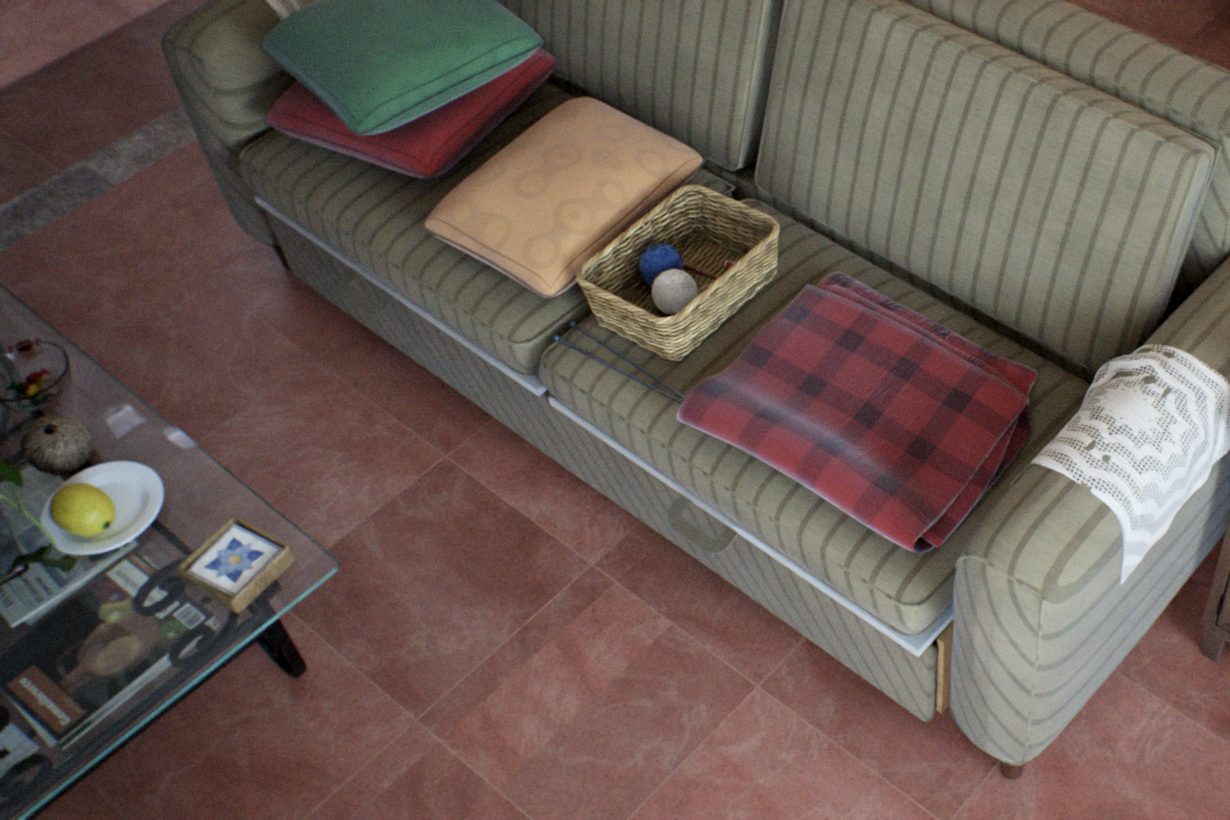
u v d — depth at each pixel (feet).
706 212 8.610
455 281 8.540
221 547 7.170
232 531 7.232
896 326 8.058
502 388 8.937
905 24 8.003
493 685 8.455
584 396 8.052
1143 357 7.350
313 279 9.953
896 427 7.646
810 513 7.446
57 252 10.791
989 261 8.132
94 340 10.218
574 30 9.440
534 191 8.367
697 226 8.684
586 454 8.711
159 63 12.262
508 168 8.484
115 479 7.508
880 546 7.319
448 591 8.871
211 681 8.476
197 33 9.118
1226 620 8.196
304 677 8.492
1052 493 6.759
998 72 7.748
